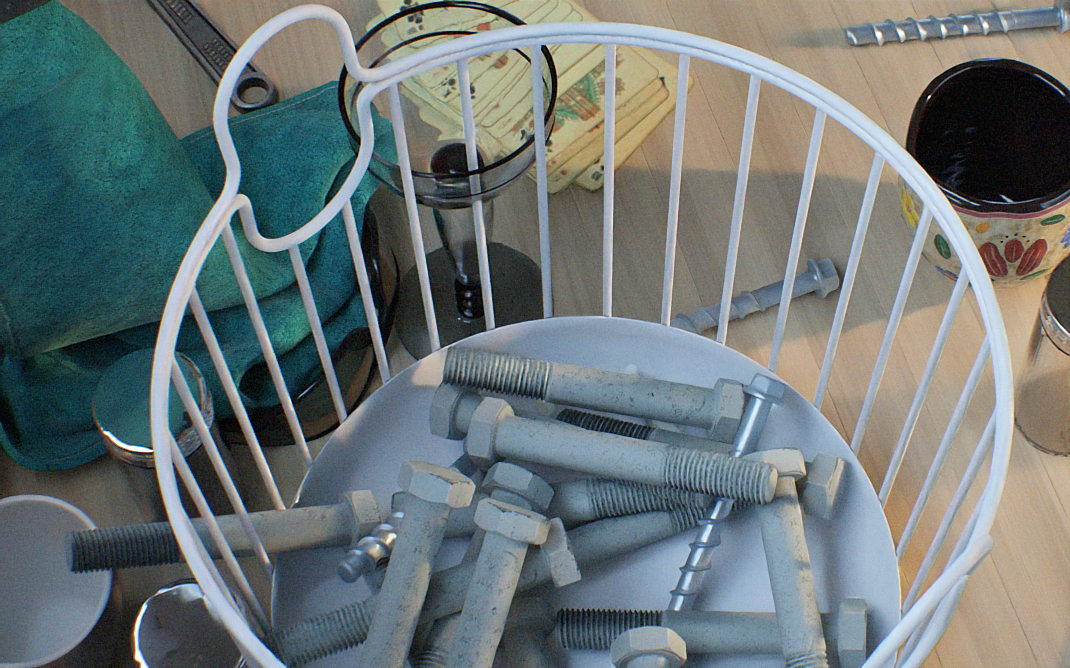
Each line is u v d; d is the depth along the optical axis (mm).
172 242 926
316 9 762
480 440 936
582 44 1121
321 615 894
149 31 1130
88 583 945
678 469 915
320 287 1025
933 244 1008
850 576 967
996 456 737
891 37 1124
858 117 806
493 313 977
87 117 851
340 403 947
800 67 1123
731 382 981
